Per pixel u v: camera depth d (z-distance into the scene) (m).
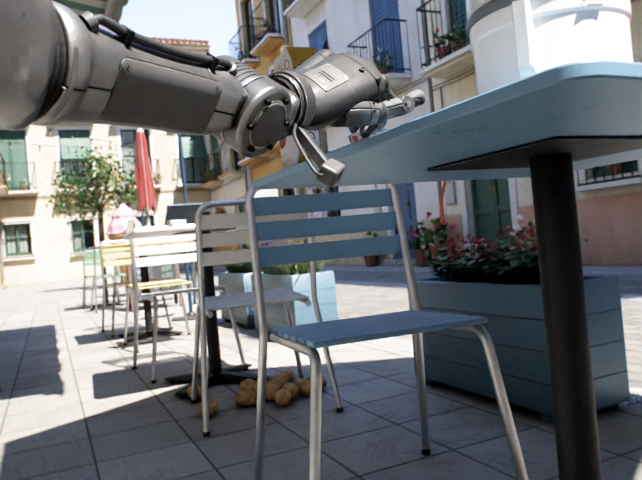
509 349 1.993
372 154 0.735
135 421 2.328
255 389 2.467
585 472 0.862
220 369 2.869
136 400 2.670
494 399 2.184
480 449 1.706
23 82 0.334
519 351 1.950
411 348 3.289
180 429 2.167
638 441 1.658
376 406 2.232
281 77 0.602
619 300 1.931
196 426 2.187
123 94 0.408
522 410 2.025
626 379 1.928
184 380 2.924
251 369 3.118
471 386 2.191
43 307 9.283
